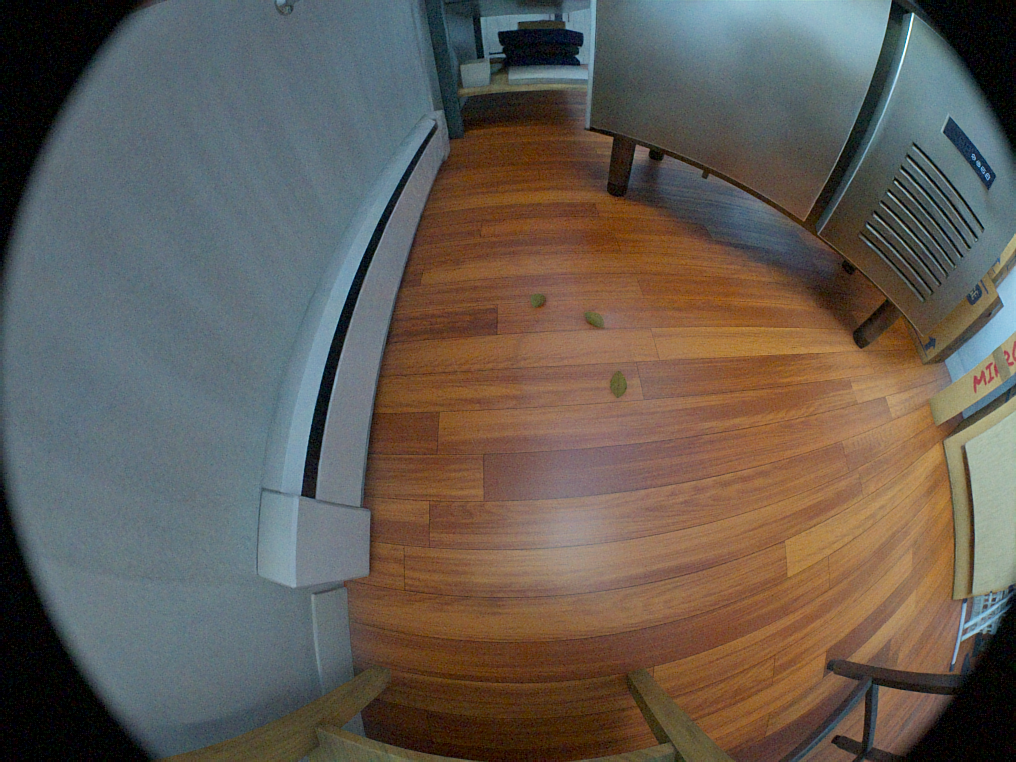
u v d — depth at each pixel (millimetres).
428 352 529
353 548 315
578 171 816
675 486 405
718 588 325
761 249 651
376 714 238
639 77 381
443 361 519
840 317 542
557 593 348
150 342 116
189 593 103
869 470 358
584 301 566
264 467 248
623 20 287
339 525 298
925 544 214
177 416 144
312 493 328
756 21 156
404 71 541
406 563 369
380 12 320
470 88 881
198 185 136
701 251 635
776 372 480
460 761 117
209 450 178
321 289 362
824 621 245
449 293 591
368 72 381
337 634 281
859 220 286
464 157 905
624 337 526
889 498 315
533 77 850
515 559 372
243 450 225
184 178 116
